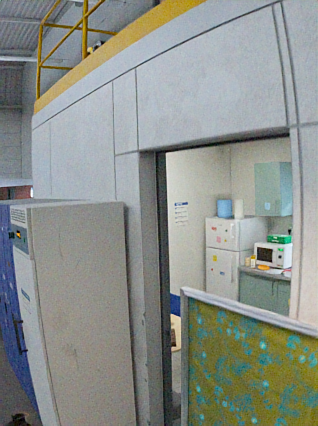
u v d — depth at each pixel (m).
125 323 1.955
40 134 3.236
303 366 0.809
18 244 1.855
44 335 1.697
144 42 1.666
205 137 1.378
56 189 2.912
